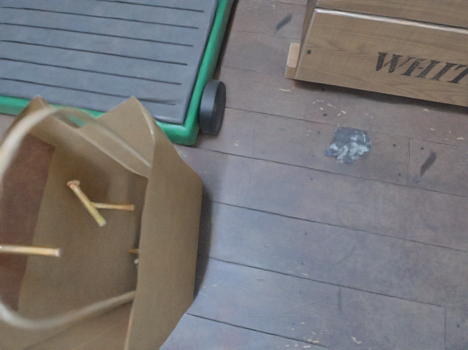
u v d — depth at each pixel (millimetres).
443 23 342
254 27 607
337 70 469
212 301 457
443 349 420
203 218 496
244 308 451
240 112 550
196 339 442
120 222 412
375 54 416
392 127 526
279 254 472
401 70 436
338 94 551
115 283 400
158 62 458
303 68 482
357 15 360
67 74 461
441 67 411
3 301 218
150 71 454
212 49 489
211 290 462
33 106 224
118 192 405
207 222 494
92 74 459
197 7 487
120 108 216
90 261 343
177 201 278
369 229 476
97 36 481
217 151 530
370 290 449
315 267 464
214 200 504
